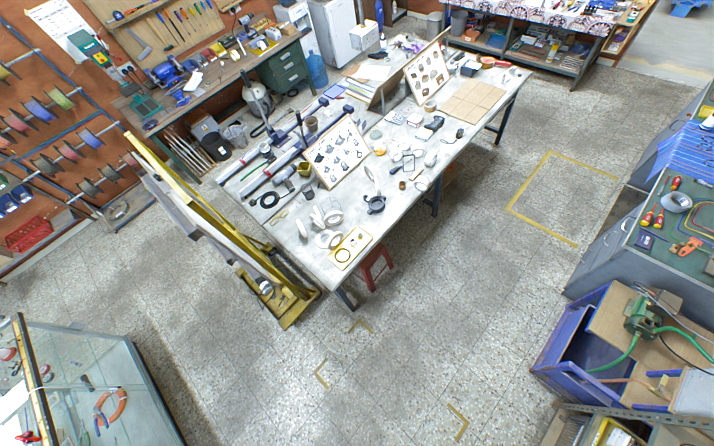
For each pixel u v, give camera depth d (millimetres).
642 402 1326
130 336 2504
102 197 3264
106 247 3081
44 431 1345
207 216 1152
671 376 1252
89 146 2937
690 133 1773
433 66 2302
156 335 2473
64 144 2787
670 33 3551
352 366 2120
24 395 1451
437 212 2702
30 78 2411
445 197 2776
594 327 1511
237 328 2400
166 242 2995
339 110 2435
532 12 2963
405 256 2516
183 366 2301
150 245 3005
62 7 2339
